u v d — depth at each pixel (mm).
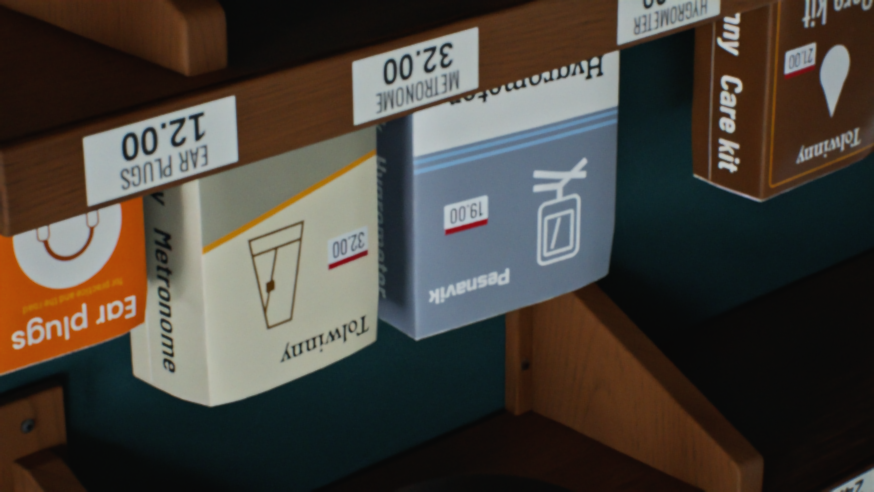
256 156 806
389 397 1155
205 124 785
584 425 1184
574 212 1048
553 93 1017
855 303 1345
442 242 1006
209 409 1070
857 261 1405
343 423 1137
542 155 1024
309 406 1116
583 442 1180
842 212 1392
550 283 1053
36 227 748
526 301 1048
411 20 861
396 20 862
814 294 1357
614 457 1164
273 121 807
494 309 1037
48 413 986
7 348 844
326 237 945
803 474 1146
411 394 1166
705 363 1269
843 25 1124
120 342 1021
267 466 1108
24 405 975
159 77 798
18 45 835
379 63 835
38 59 819
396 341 1147
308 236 937
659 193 1262
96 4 829
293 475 1122
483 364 1198
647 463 1155
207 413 1070
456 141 992
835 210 1386
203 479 1080
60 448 996
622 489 1132
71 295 856
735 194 1311
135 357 954
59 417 990
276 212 920
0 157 731
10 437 975
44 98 777
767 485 1135
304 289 944
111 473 1039
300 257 937
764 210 1335
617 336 1150
